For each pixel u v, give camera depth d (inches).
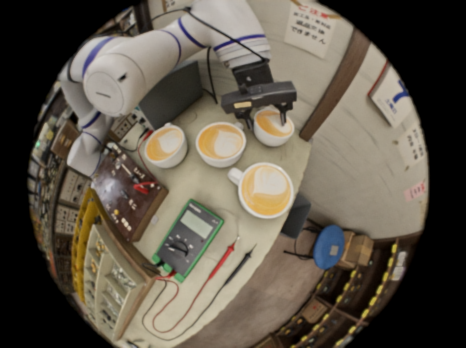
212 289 8.29
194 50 5.14
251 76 6.25
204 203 10.89
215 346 18.37
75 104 5.08
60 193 14.71
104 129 15.02
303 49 4.94
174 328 5.85
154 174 11.80
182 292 8.01
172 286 8.17
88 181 30.61
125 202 9.11
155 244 9.53
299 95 9.92
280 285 31.40
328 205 23.31
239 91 6.56
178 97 12.24
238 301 29.74
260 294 30.55
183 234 8.52
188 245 8.26
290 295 29.36
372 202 11.80
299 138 13.35
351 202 16.65
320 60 4.93
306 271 32.46
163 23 4.47
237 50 4.42
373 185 10.00
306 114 11.42
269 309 27.67
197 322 6.63
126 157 10.70
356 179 12.46
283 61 7.36
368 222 15.43
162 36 2.41
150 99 9.14
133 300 5.20
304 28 2.63
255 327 24.11
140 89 3.31
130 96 3.11
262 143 12.94
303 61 6.16
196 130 13.55
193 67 10.47
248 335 22.08
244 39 3.68
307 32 2.90
